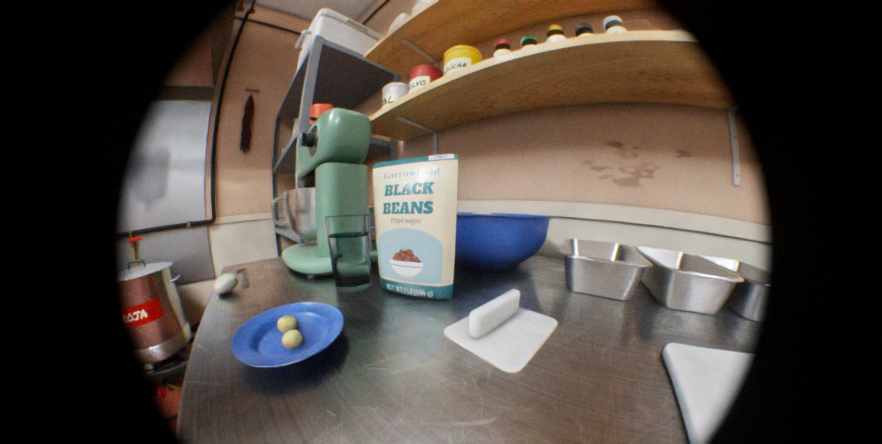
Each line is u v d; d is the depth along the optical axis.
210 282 0.813
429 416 0.104
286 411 0.088
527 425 0.092
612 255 0.398
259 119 0.910
